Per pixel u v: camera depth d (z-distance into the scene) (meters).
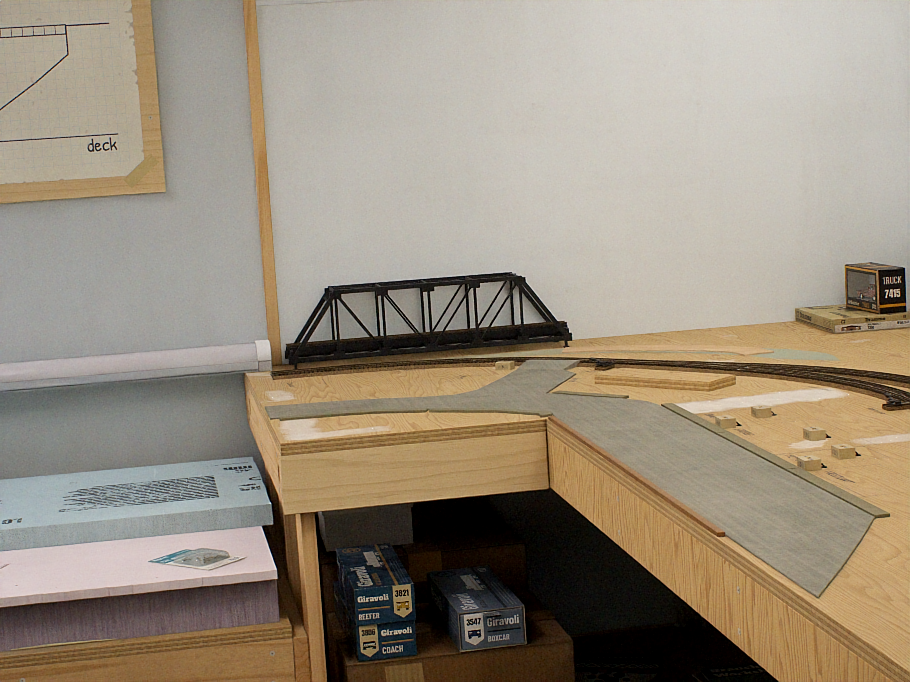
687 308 3.087
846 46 3.083
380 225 2.978
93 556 2.442
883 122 3.110
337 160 2.954
